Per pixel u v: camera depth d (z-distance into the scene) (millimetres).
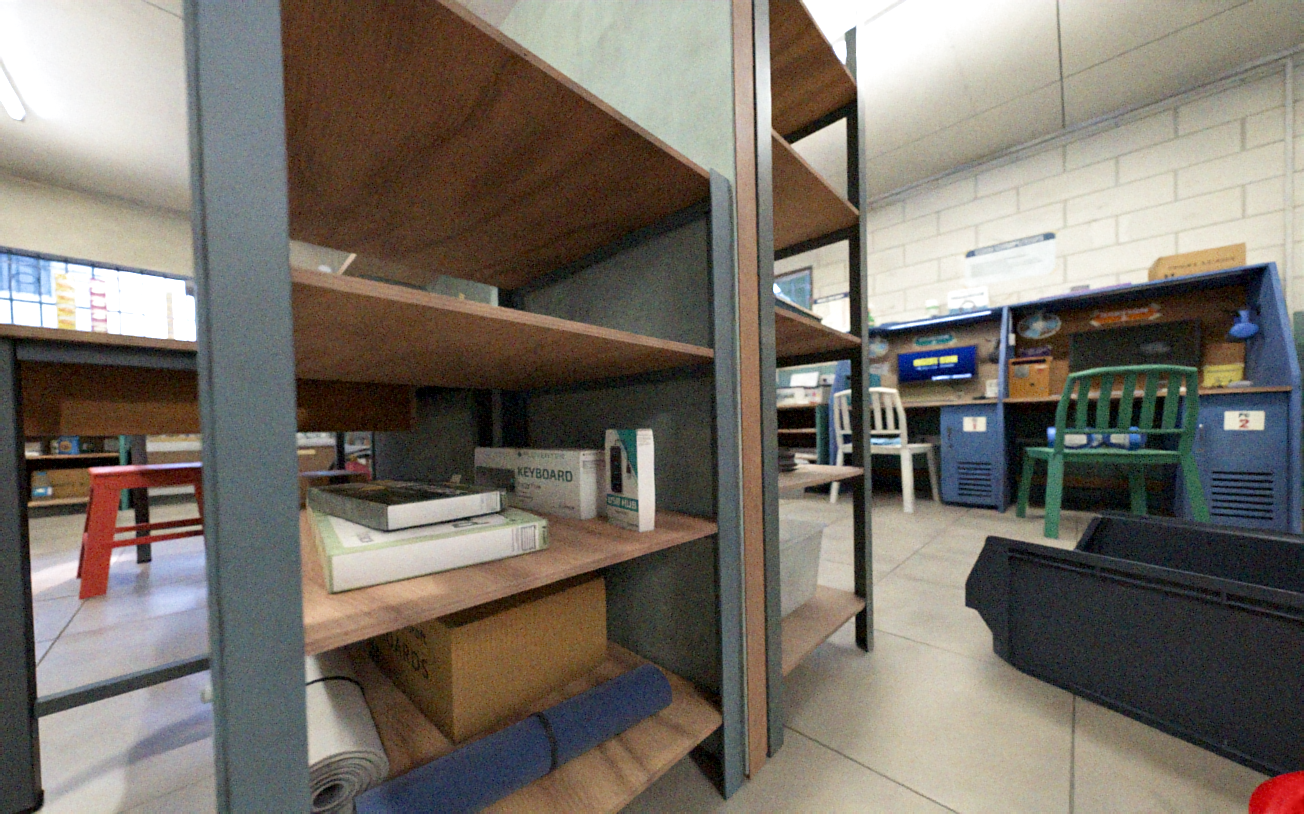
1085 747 585
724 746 507
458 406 1115
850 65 858
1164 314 2128
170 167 2591
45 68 1883
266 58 223
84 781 551
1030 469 1973
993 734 611
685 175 490
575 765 439
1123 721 634
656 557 632
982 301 2523
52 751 604
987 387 2618
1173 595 602
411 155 448
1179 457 1515
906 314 2935
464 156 451
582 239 651
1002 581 781
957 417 2264
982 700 687
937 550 1512
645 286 631
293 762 229
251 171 219
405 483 499
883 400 3025
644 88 621
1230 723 561
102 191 2834
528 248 681
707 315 555
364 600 292
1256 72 1933
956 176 2710
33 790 506
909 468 2186
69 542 1801
